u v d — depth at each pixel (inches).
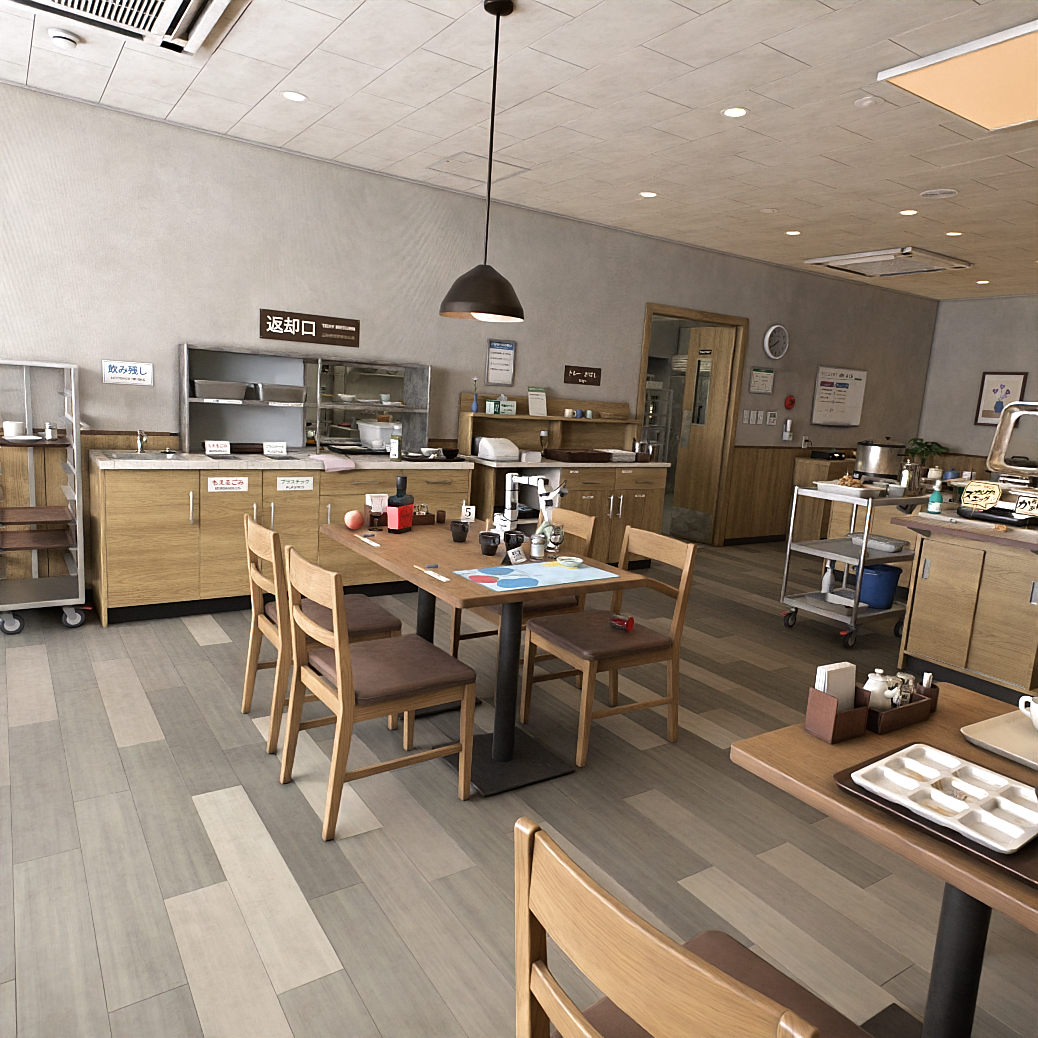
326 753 108.08
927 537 153.99
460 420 211.72
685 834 94.18
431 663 96.78
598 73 122.01
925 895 86.05
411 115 146.93
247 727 114.41
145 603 156.31
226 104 148.92
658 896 82.24
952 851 43.75
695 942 50.78
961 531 138.53
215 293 172.46
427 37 113.73
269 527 167.64
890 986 72.19
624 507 225.26
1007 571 143.11
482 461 201.75
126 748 106.11
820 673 57.25
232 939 72.15
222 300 173.51
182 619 161.05
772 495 295.31
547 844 36.42
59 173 153.22
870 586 180.41
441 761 107.94
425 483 187.16
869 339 312.22
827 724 56.46
